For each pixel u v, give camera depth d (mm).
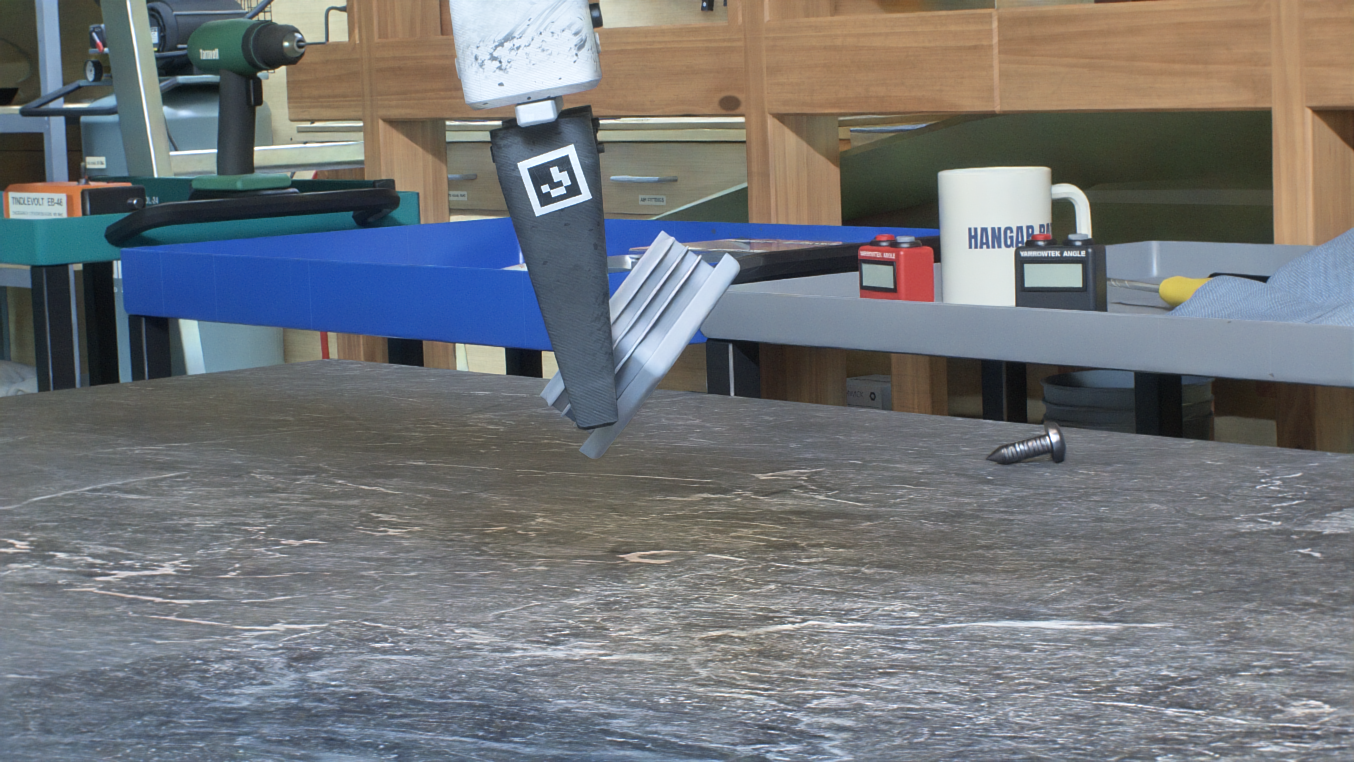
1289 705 897
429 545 1254
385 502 1382
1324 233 2281
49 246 2764
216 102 6699
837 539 1230
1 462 1578
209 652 1042
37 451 1619
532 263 754
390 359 3053
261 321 2489
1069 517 1263
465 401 1778
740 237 2700
